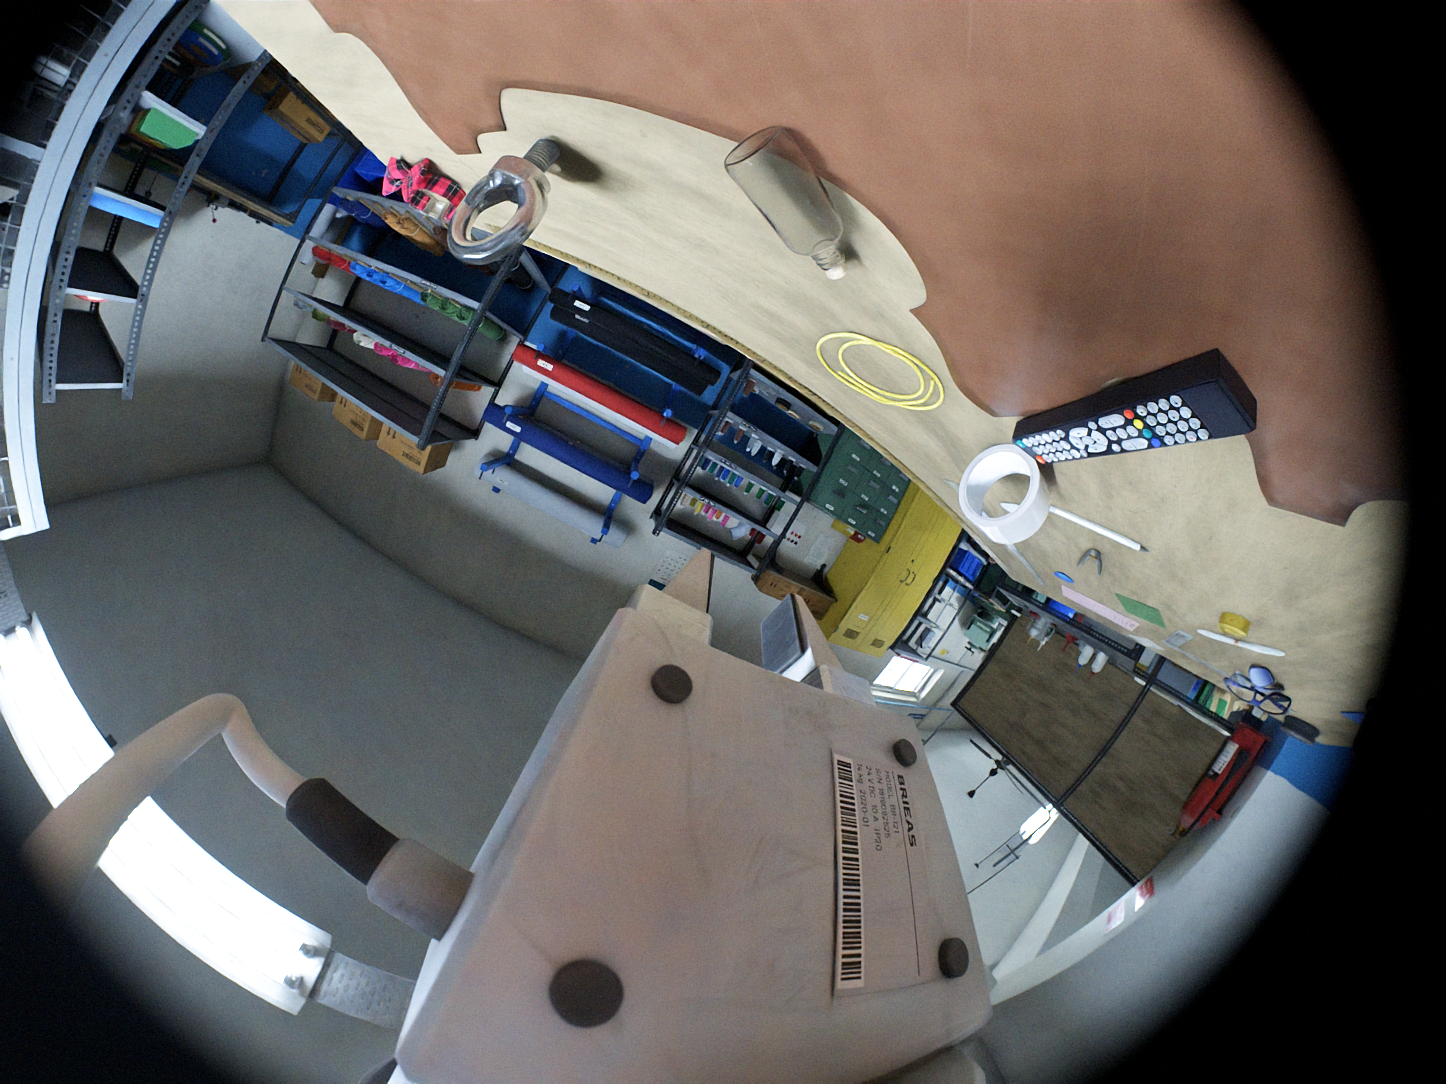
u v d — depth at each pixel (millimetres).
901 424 377
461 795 998
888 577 2123
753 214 187
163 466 791
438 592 2293
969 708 1428
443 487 2180
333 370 1545
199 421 1058
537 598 2395
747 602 2556
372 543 2193
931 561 2155
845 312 242
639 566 2414
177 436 880
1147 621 172
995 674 1392
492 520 2258
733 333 436
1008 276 98
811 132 98
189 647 503
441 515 2215
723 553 2248
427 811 821
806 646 83
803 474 2300
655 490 2323
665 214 234
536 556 2334
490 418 1742
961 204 85
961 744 3185
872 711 50
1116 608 246
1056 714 840
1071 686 844
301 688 896
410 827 703
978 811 1665
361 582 1811
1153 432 61
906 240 130
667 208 224
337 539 1959
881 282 179
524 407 1945
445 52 81
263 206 699
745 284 292
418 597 2097
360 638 1436
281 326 1567
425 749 1116
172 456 863
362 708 1074
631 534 2365
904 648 2656
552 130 161
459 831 816
